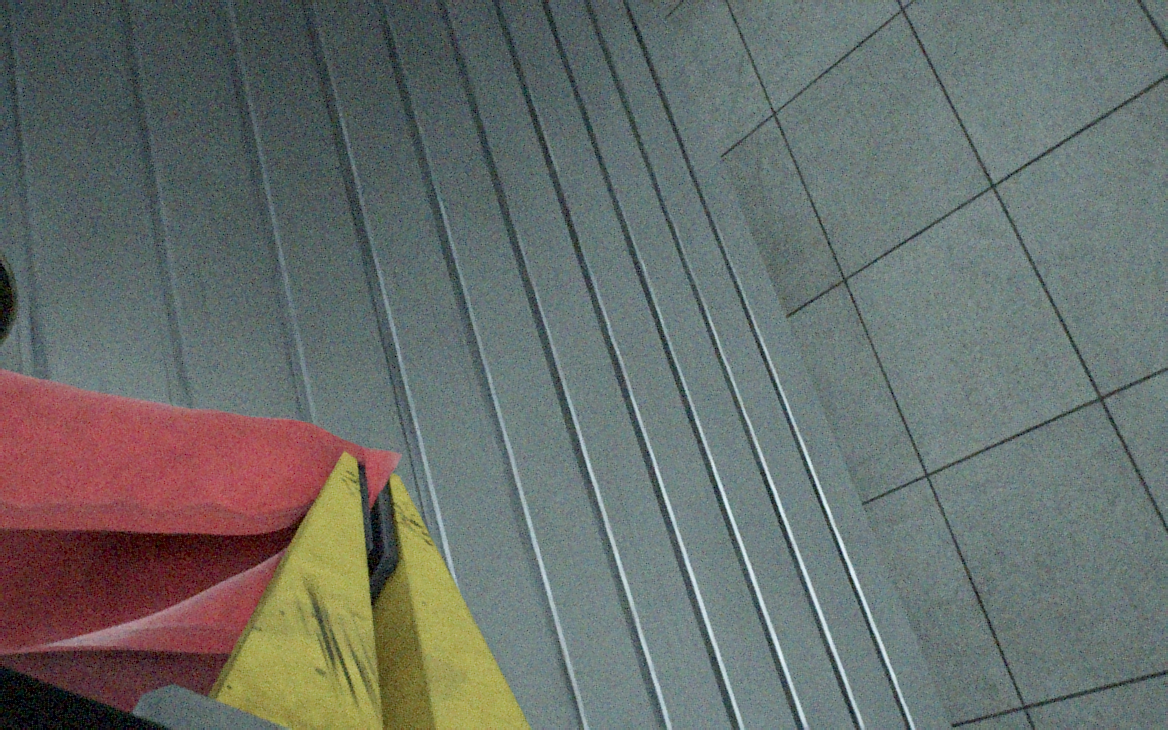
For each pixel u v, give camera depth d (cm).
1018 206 101.9
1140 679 90.6
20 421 15.8
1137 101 94.0
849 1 118.7
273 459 15.5
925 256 109.2
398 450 50.0
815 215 120.3
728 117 131.5
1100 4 97.1
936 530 106.2
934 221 108.7
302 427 15.6
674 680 55.1
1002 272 102.7
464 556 49.6
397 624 11.3
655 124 83.5
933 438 107.1
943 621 104.9
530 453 56.0
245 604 15.2
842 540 72.8
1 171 42.9
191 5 54.8
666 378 67.8
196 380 44.4
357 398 49.8
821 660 64.6
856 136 116.7
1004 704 99.6
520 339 59.8
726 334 75.5
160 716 6.4
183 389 44.4
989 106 104.9
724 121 132.0
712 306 76.0
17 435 15.6
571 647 51.4
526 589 51.2
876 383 112.7
